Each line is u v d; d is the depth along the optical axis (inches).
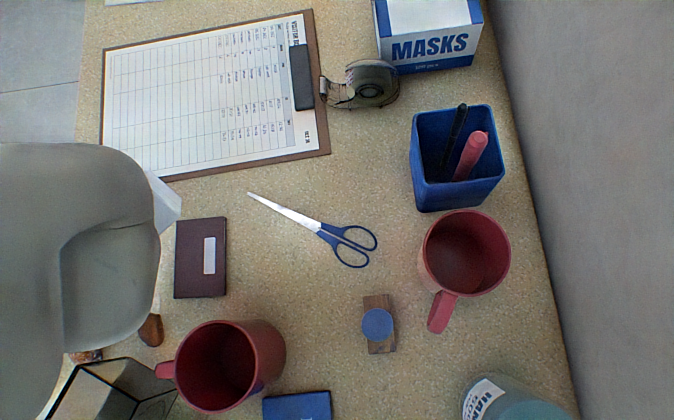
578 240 14.42
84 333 8.27
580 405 15.85
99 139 20.51
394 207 18.35
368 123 19.51
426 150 18.60
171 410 16.99
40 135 55.55
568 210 14.92
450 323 16.88
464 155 14.20
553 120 15.22
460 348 16.60
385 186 18.64
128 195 8.28
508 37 18.74
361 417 16.27
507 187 18.12
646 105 10.00
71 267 7.94
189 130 20.09
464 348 16.59
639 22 9.89
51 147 7.46
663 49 9.22
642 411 11.76
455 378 16.33
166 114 20.45
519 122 18.76
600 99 11.95
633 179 10.87
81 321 8.13
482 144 13.04
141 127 20.39
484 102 19.25
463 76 19.69
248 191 19.18
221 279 17.88
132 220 8.76
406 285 17.44
